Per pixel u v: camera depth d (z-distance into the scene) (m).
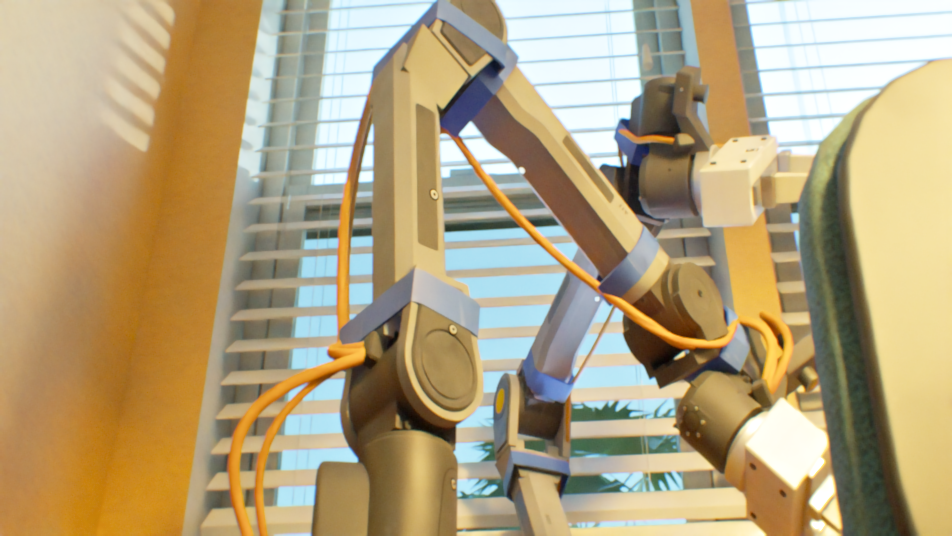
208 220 1.479
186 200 1.500
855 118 0.449
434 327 0.634
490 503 1.286
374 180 0.731
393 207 0.695
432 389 0.613
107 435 1.291
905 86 0.454
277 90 1.756
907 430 0.371
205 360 1.362
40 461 1.120
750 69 1.743
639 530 1.181
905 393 0.379
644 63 1.555
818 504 0.767
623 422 1.334
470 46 0.776
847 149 0.438
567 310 1.145
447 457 0.615
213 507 1.361
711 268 1.518
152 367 1.363
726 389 0.835
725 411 0.823
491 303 1.415
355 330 0.678
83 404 1.228
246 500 1.392
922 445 0.368
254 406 0.626
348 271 0.736
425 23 0.779
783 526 0.811
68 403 1.190
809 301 0.436
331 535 0.581
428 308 0.637
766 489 0.791
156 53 1.504
